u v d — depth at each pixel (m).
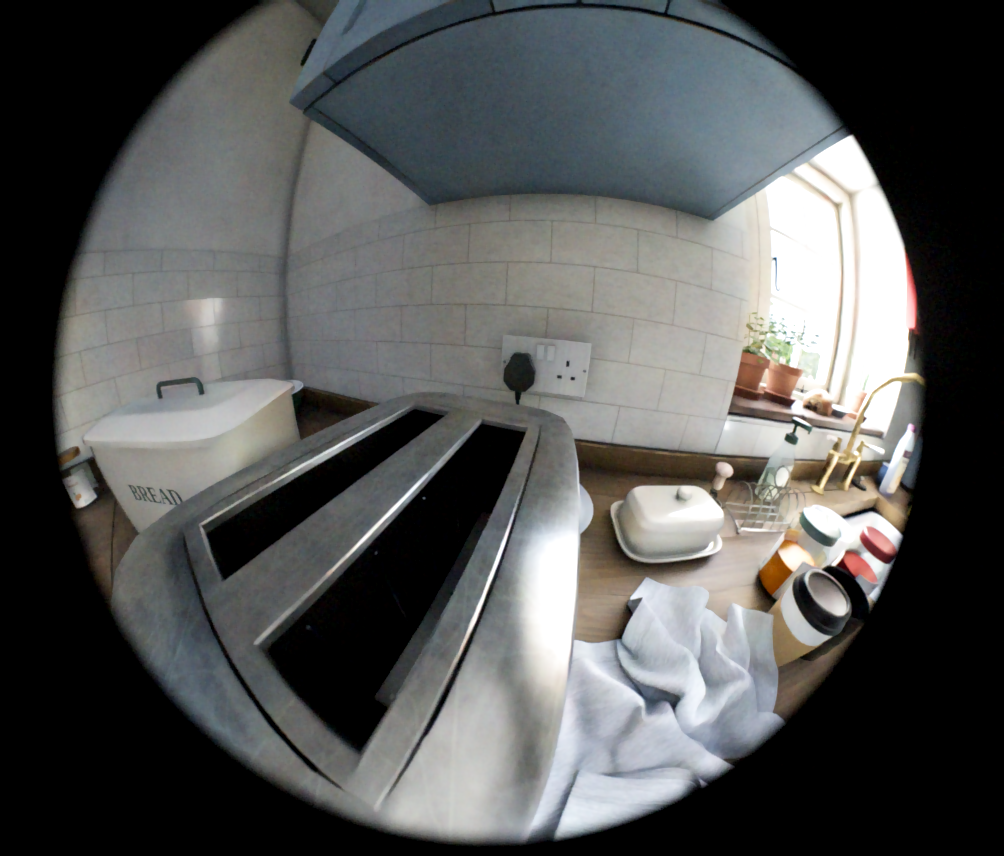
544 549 0.060
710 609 0.118
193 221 0.210
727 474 0.237
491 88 0.116
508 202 0.334
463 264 0.388
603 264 0.321
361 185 0.404
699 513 0.193
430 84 0.107
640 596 0.161
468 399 0.193
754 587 0.111
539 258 0.349
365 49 0.056
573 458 0.112
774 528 0.170
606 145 0.171
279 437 0.232
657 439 0.363
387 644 0.062
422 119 0.154
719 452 0.323
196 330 0.303
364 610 0.052
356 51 0.055
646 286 0.308
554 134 0.173
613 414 0.379
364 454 0.122
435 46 0.067
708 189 0.170
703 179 0.157
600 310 0.343
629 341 0.340
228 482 0.059
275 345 0.569
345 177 0.408
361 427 0.124
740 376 0.346
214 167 0.192
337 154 0.394
